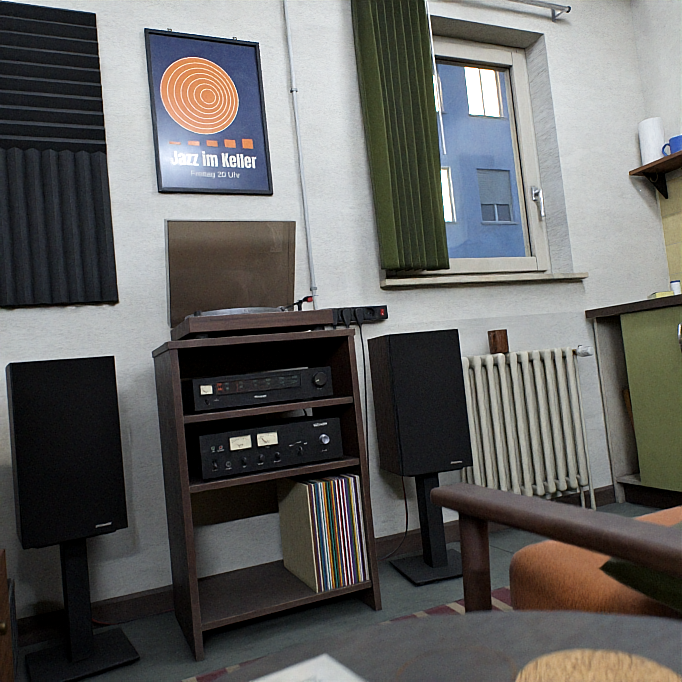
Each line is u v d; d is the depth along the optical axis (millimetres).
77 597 1672
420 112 2489
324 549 1817
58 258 1955
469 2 2778
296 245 2334
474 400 2459
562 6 2909
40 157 1985
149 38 2176
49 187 1972
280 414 2248
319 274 2361
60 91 2025
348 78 2492
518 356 2542
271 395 1837
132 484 2025
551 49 2951
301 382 1872
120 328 2055
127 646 1724
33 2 2041
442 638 463
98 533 1642
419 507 2188
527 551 822
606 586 707
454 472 2518
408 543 2389
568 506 678
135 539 2013
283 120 2361
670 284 2864
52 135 2004
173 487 1793
